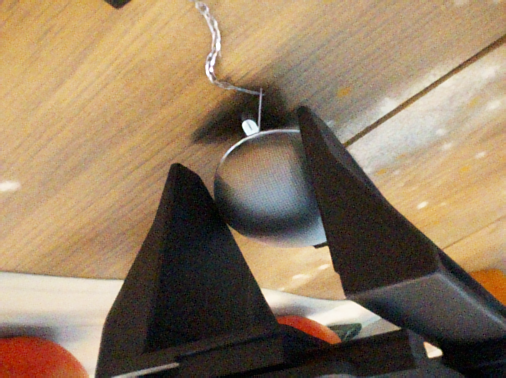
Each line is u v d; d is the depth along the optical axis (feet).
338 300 1.284
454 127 0.768
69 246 0.732
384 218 0.401
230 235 0.633
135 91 0.529
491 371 0.488
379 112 0.682
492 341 0.467
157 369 0.448
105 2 0.436
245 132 0.635
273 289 1.098
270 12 0.495
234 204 0.569
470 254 1.295
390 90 0.650
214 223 0.618
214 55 0.512
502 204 1.079
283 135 0.578
